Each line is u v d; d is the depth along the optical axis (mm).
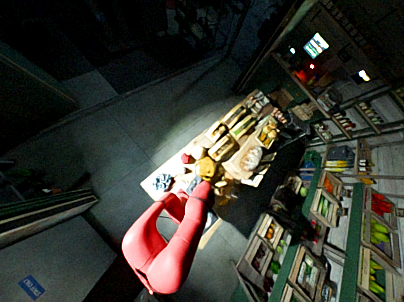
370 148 1587
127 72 1650
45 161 1088
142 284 1068
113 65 1609
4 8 1347
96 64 1532
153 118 1577
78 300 625
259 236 1451
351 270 836
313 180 1396
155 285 182
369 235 900
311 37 1442
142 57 1809
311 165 2065
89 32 1632
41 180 987
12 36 1145
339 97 1486
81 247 824
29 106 992
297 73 1518
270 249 1338
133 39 1850
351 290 771
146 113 1565
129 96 1559
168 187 662
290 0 1004
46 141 1132
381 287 798
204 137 860
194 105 1862
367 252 845
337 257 1119
